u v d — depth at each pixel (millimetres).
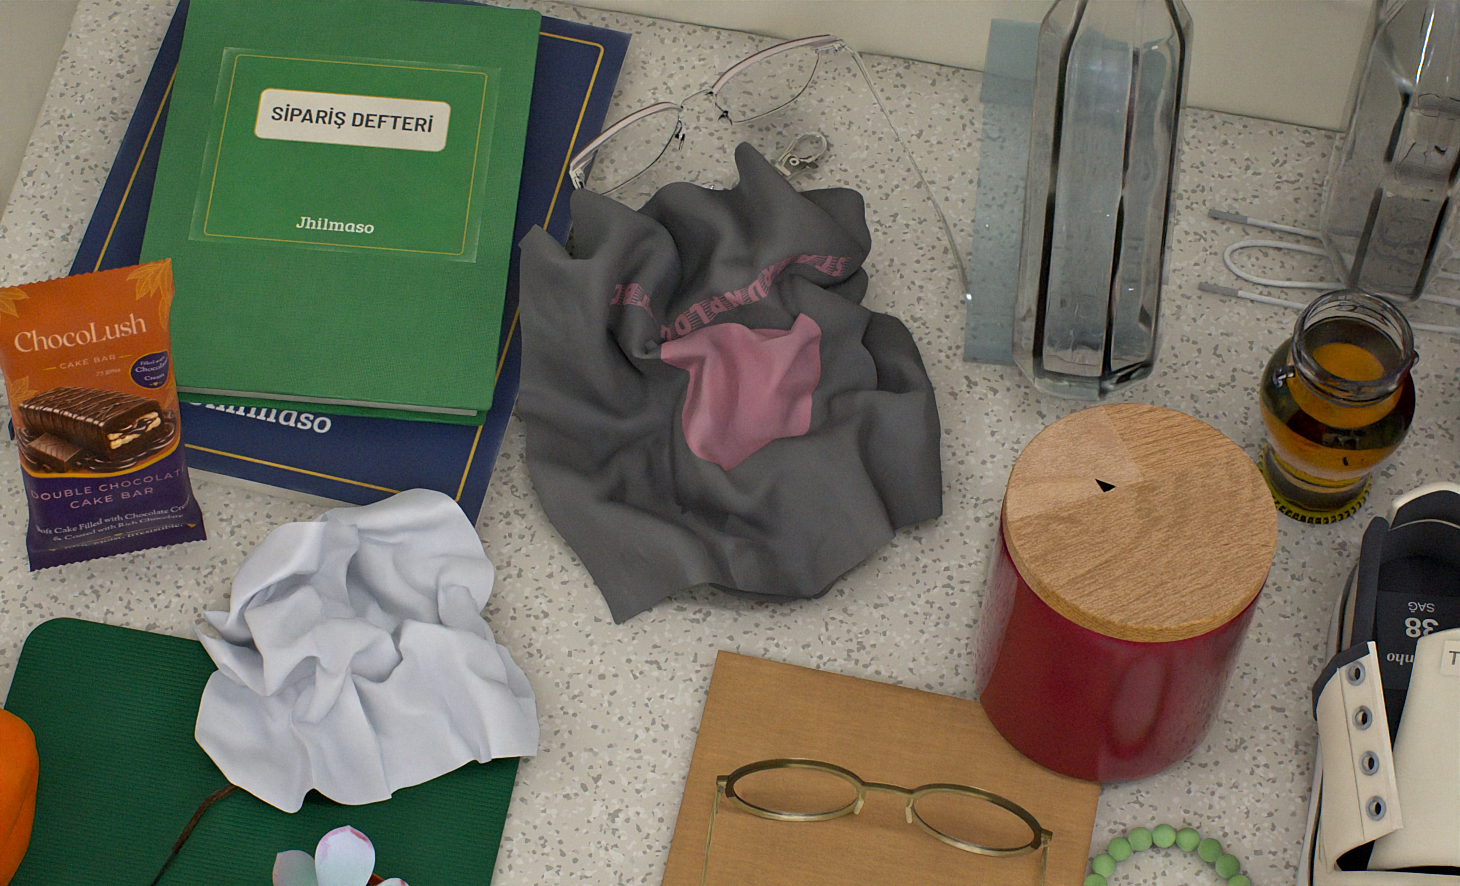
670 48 1804
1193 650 1512
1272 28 1744
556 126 1762
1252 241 1751
